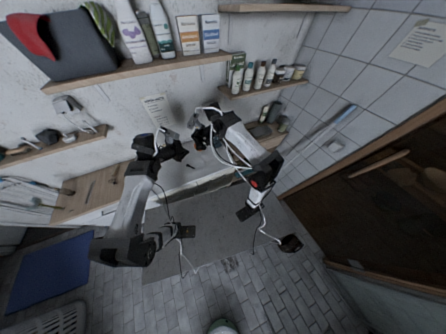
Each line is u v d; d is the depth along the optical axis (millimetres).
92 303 1005
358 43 479
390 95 455
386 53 424
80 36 282
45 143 509
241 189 759
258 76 594
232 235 613
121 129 663
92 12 279
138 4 356
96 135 548
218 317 951
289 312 950
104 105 539
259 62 666
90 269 1147
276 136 966
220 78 655
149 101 605
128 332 908
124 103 567
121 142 728
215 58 422
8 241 1189
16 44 249
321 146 792
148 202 928
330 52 575
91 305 998
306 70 705
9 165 471
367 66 482
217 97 745
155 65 378
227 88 661
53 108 470
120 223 240
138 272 1132
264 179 318
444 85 340
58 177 737
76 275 1112
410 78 397
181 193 844
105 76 344
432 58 341
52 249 1236
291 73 670
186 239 608
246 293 1032
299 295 1006
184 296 1030
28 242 1284
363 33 455
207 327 920
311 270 1101
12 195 652
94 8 286
